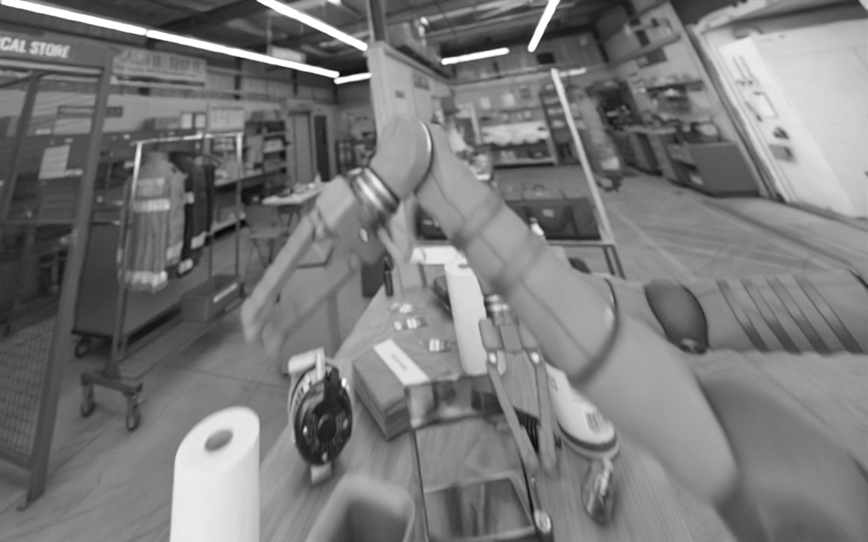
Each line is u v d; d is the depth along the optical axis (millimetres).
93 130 2233
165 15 6035
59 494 1620
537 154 8865
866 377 1724
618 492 591
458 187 365
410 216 3238
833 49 3936
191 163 2795
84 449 1857
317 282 393
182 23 5809
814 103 3868
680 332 578
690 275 2859
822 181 3806
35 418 2130
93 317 2747
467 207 352
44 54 2068
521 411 722
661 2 6049
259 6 5195
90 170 2144
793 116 3958
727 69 4846
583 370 273
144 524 1444
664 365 259
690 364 1937
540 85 9779
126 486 1620
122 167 5019
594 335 277
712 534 1192
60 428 2025
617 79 8350
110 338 2602
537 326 297
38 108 4277
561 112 9114
